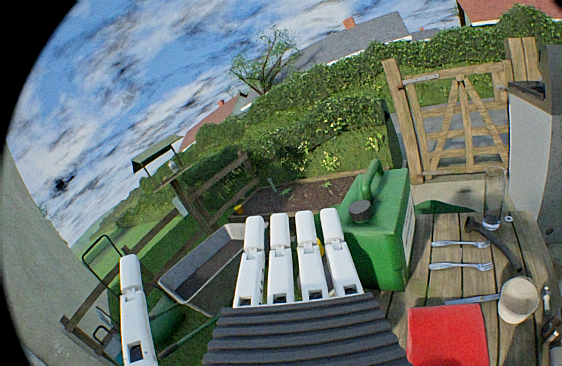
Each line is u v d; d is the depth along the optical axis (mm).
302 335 75
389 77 1550
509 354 233
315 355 63
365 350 64
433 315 348
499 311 296
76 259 2946
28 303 654
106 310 2564
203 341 1442
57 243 2285
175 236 4211
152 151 1485
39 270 1118
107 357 1253
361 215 392
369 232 378
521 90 811
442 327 327
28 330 580
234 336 74
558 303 230
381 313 80
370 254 412
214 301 1088
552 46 356
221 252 1597
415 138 1808
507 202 1348
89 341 1136
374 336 70
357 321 78
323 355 63
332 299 93
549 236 867
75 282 2068
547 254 314
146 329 78
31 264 991
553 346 186
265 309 89
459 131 1544
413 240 530
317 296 114
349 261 132
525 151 940
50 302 1008
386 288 464
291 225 2148
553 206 766
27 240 1122
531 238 369
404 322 392
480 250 431
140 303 89
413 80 1453
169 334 1574
